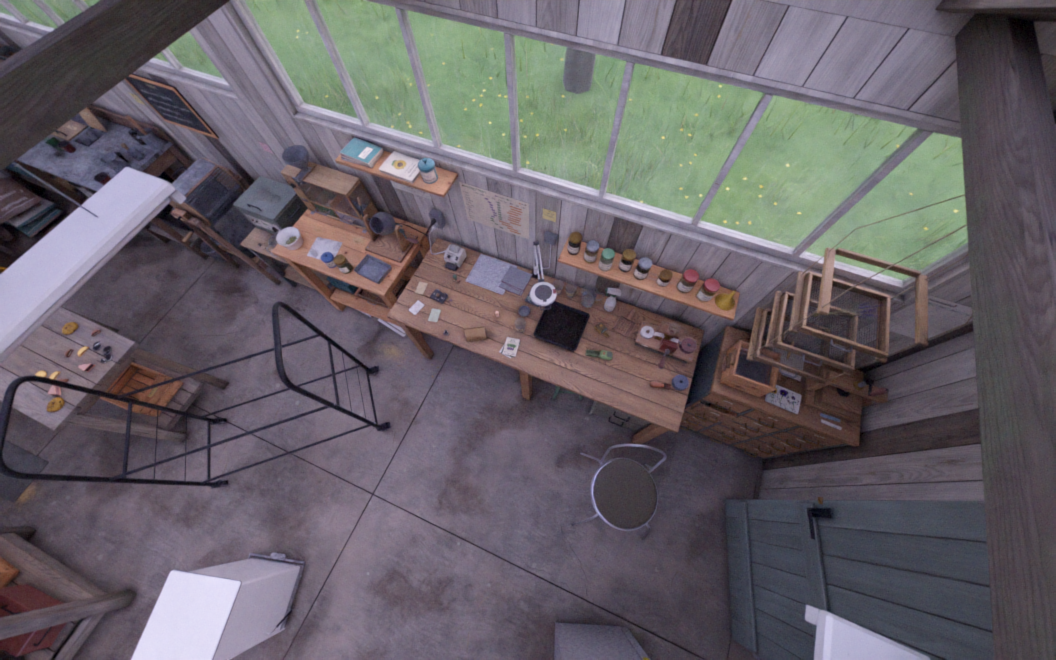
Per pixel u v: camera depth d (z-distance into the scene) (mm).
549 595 2399
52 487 2712
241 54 1855
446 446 2788
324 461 2758
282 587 2288
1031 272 518
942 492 1434
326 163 2398
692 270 1827
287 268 3250
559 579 2434
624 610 2361
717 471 2689
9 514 2643
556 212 1938
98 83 820
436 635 2323
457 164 1932
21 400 2113
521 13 1197
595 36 1170
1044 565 398
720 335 2205
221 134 2609
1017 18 729
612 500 2215
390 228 2322
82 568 2500
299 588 2435
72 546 2554
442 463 2739
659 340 2188
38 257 863
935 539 1214
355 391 2972
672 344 2090
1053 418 436
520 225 2151
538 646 2292
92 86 813
